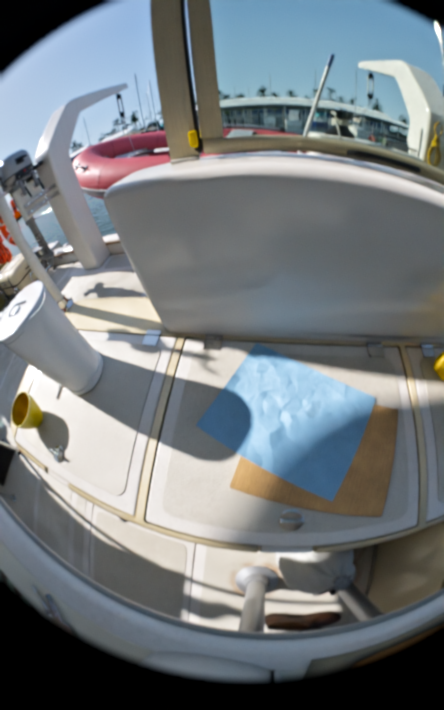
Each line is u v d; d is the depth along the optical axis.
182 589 0.360
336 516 0.257
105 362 0.466
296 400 0.392
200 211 0.265
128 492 0.291
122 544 0.460
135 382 0.433
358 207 0.234
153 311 0.558
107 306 0.588
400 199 0.209
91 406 0.395
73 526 0.457
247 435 0.358
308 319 0.424
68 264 1.704
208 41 0.105
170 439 0.361
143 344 0.495
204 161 0.253
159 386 0.428
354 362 0.434
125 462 0.326
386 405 0.369
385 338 0.447
